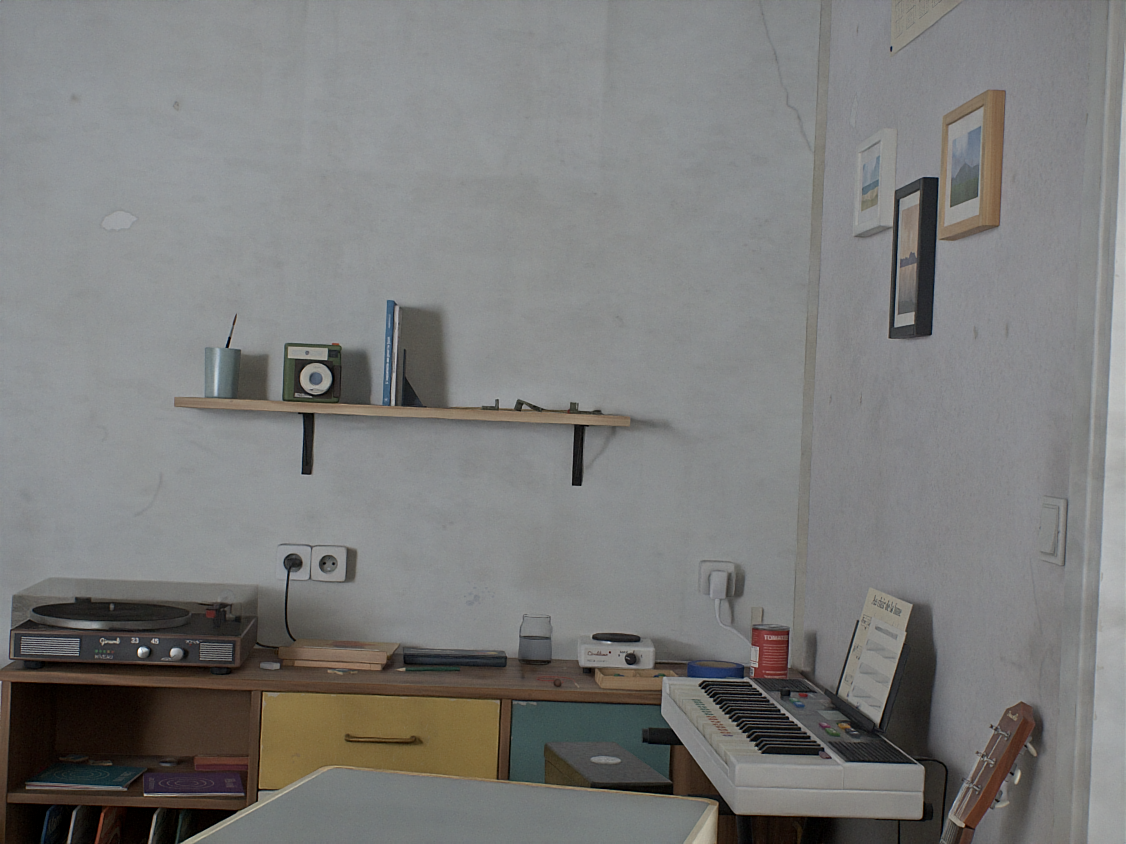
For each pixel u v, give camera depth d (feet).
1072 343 7.377
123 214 12.444
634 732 11.268
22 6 12.391
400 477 12.566
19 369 12.420
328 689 11.119
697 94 12.643
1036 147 7.956
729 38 12.650
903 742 9.809
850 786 8.184
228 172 12.479
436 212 12.557
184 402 11.897
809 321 12.671
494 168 12.575
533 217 12.593
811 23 12.679
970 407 8.805
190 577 12.498
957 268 9.144
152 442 12.474
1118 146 6.914
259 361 12.505
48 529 12.443
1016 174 8.229
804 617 12.688
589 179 12.610
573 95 12.598
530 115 12.583
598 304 12.624
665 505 12.666
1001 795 8.054
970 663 8.619
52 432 12.437
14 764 11.219
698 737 9.261
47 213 12.417
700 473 12.676
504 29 12.567
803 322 12.702
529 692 11.184
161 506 12.482
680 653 12.684
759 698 9.976
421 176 12.549
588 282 12.619
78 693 12.383
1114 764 6.932
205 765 11.965
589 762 9.390
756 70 12.663
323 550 12.413
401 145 12.539
